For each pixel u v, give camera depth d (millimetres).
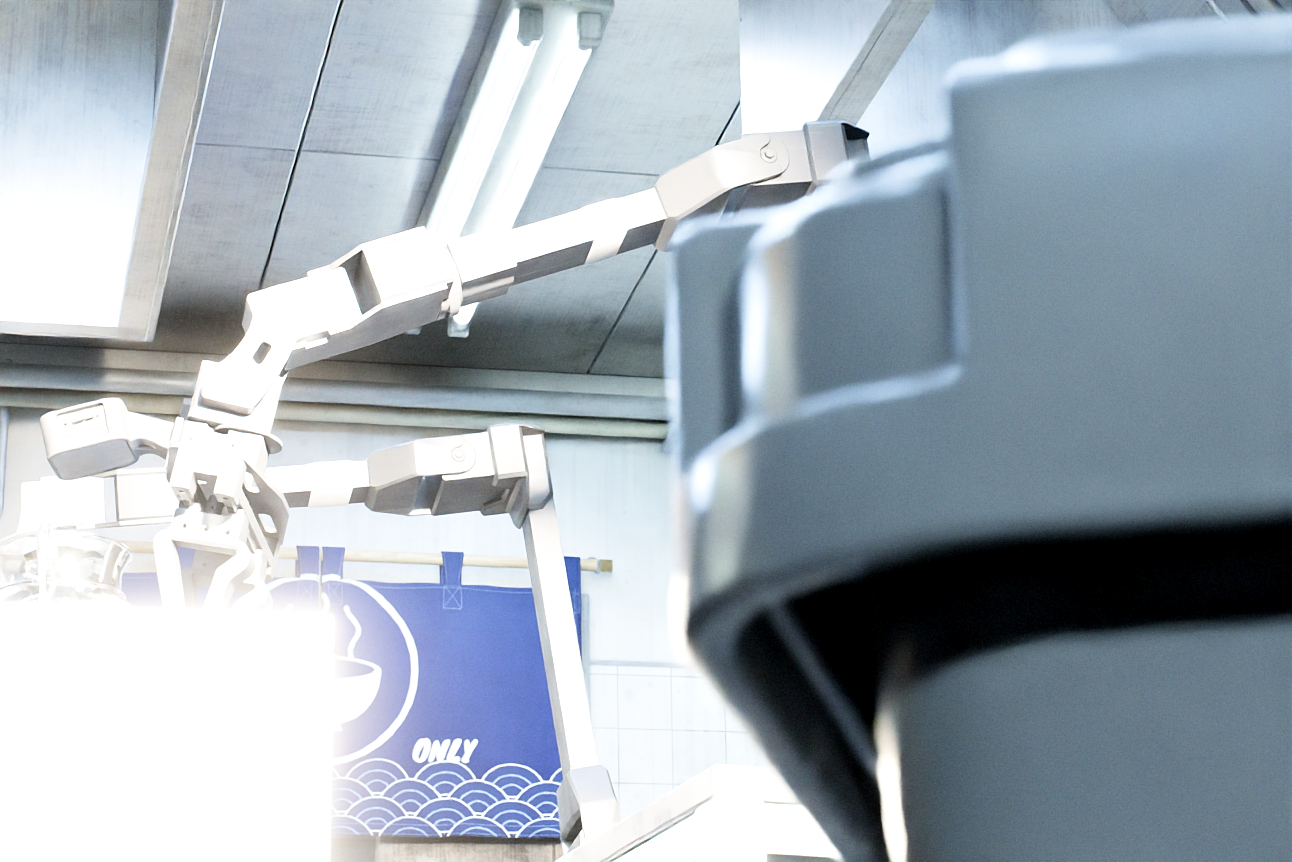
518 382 6231
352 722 5834
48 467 5950
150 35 4618
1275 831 239
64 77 4563
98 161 4527
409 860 5893
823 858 1580
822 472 241
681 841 1597
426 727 5863
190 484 1780
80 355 6046
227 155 5278
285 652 1649
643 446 6242
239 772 1620
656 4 4828
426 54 4959
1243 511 231
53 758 1601
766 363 257
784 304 256
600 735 6002
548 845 5964
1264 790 240
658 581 6146
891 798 257
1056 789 243
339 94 5080
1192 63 244
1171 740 243
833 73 3797
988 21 4371
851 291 251
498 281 1928
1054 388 236
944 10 4361
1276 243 238
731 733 6063
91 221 4492
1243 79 243
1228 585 245
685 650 260
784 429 245
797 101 3956
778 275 258
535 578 2454
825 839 326
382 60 4973
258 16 4823
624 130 5238
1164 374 235
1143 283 238
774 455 245
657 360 6212
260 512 1867
